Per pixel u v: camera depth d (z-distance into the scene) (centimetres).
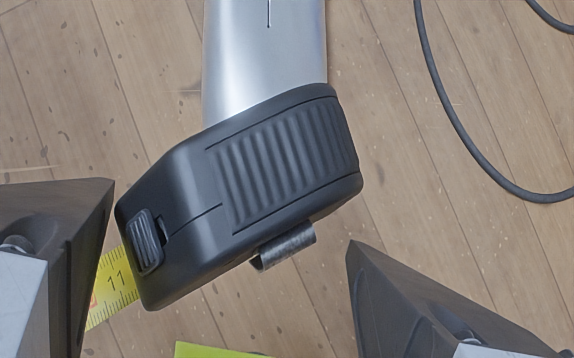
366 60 25.8
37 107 18.9
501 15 29.6
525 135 29.5
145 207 10.2
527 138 29.5
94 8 20.2
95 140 20.0
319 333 23.6
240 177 10.2
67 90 19.5
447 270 26.6
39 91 19.0
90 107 20.0
